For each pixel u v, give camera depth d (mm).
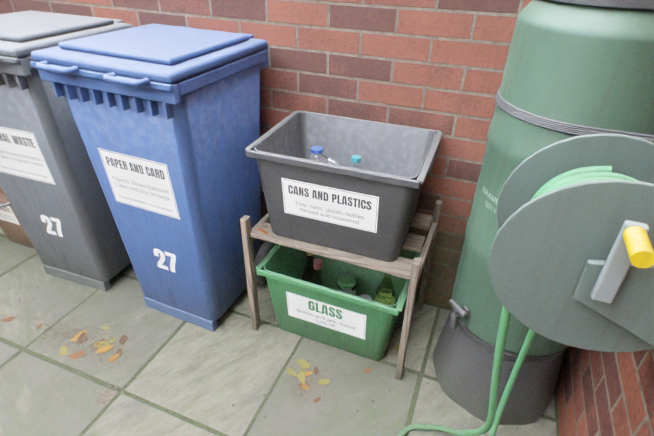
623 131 851
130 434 1342
